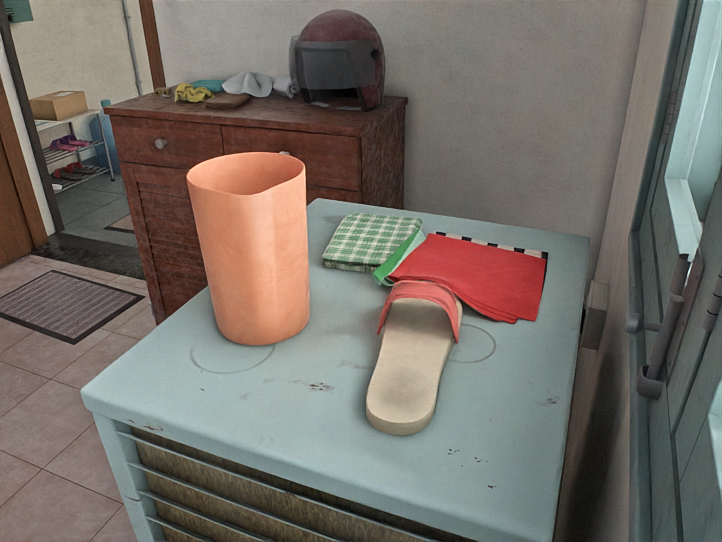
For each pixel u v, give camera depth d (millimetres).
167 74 1980
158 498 632
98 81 3768
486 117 1630
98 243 2853
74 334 2136
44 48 3338
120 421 573
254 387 577
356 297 727
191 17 1840
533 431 516
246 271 577
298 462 491
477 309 677
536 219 1713
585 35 1434
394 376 566
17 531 1381
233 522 620
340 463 488
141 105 1659
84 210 3245
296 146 1474
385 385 554
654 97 821
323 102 1631
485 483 465
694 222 526
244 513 602
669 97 682
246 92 1688
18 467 1567
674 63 664
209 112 1554
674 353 412
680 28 645
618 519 483
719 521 250
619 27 1395
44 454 1612
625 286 791
